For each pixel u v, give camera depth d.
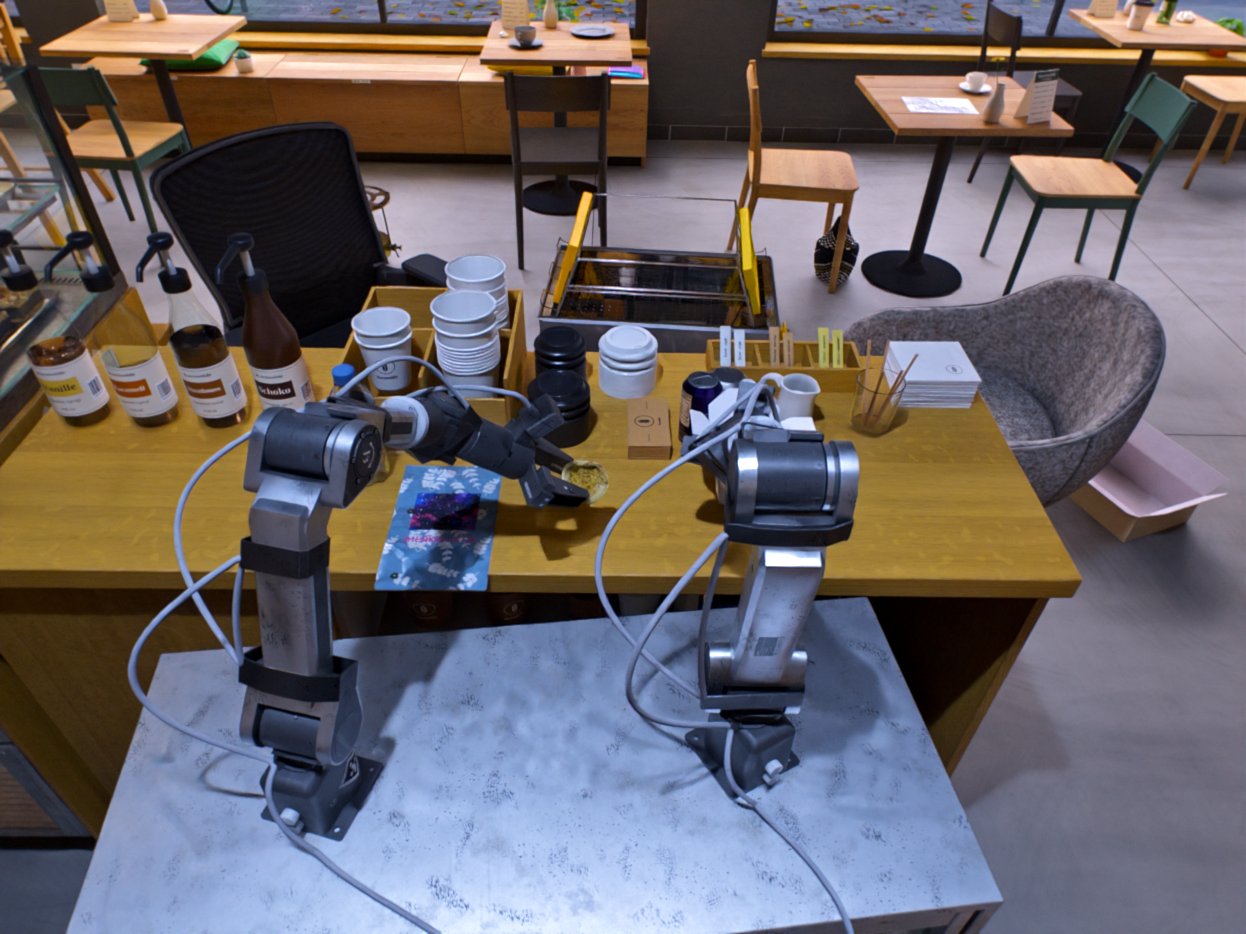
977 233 3.998
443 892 0.833
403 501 1.248
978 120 3.031
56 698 1.379
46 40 4.487
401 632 1.413
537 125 4.355
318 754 0.803
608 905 0.826
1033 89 2.954
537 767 0.935
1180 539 2.475
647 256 3.318
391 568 1.149
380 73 4.247
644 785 0.921
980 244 3.910
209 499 1.248
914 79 3.386
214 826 0.879
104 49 3.495
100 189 4.053
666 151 4.715
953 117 3.051
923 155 4.741
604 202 3.505
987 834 1.796
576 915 0.818
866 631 1.085
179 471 1.293
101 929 0.802
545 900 0.828
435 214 4.048
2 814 1.603
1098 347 1.957
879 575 1.157
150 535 1.190
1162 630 2.219
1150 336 1.790
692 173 4.484
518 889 0.836
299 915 0.814
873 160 4.670
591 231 3.939
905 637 1.789
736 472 0.677
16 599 1.213
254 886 0.834
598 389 1.473
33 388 1.467
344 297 2.336
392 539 1.189
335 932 0.803
